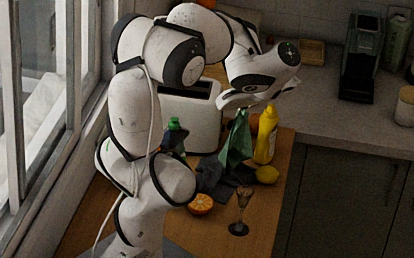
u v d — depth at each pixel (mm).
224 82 2785
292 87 2041
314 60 2869
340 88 2702
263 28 3088
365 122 2556
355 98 2651
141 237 1848
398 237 2617
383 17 2891
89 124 2223
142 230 1837
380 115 2587
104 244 2066
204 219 2154
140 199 1790
